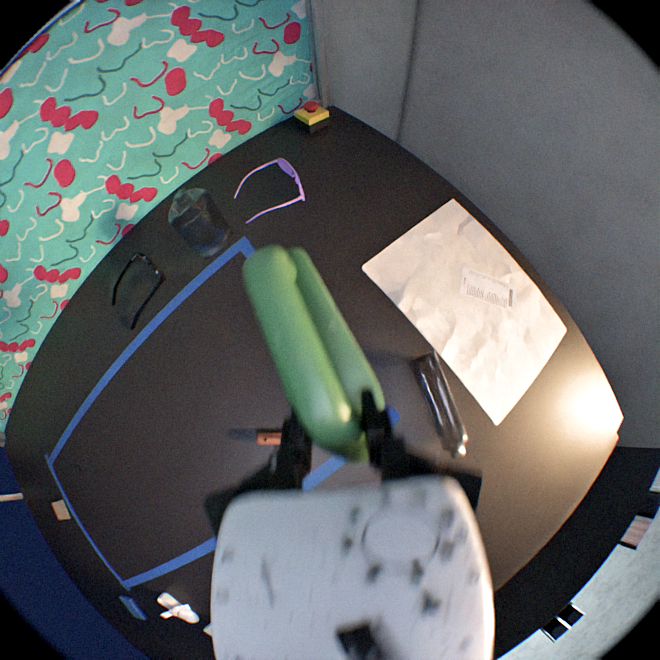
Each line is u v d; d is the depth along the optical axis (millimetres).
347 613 53
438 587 57
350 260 559
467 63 630
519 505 433
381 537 79
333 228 577
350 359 190
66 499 450
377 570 67
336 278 552
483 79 649
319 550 76
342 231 574
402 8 482
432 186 597
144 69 274
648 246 487
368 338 524
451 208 581
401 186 598
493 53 499
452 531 77
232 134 609
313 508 95
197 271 570
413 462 125
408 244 562
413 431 485
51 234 399
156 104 378
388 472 116
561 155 645
